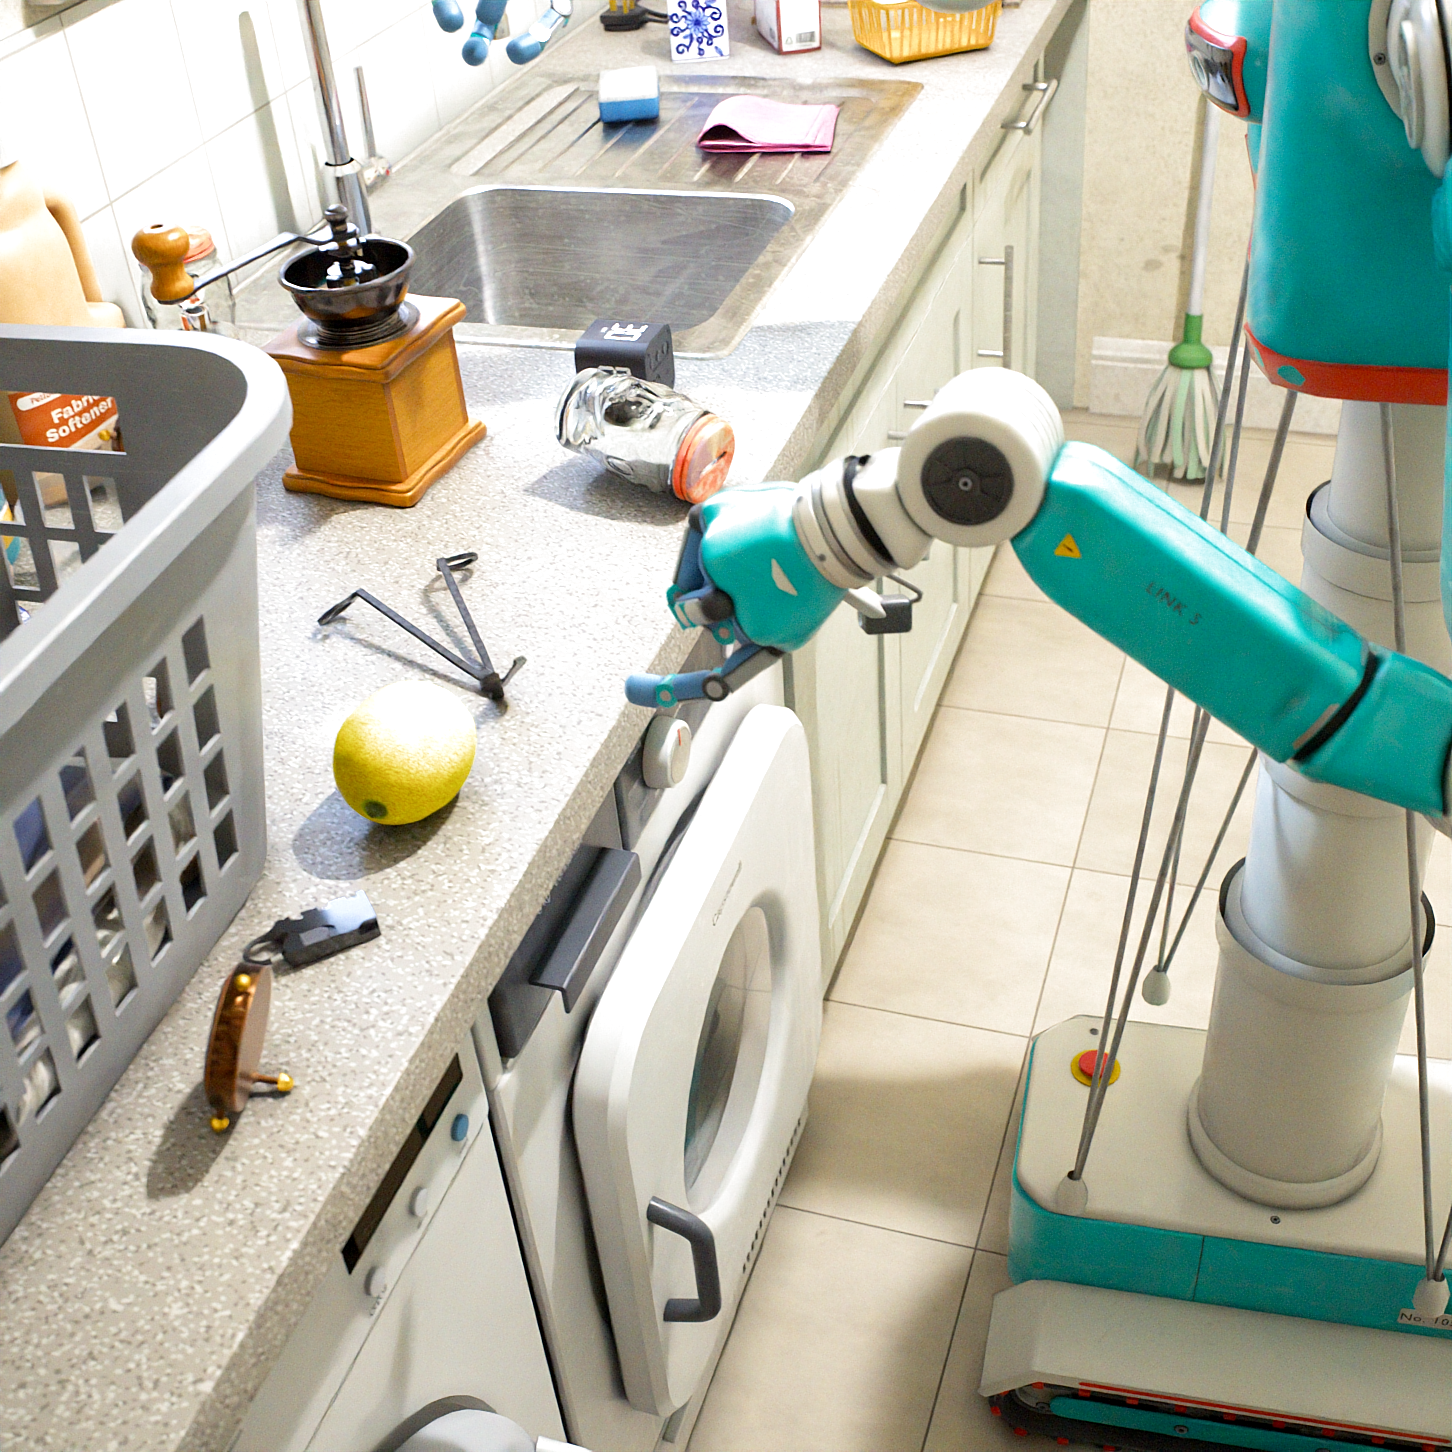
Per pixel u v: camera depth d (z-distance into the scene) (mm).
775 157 1833
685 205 1761
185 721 823
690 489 1217
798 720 1479
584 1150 1189
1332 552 1161
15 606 1001
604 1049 1169
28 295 1238
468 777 1013
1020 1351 1556
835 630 1742
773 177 1784
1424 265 866
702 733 1362
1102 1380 1511
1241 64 963
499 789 1002
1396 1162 1540
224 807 885
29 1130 765
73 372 909
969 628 2691
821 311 1496
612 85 1969
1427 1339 1513
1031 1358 1539
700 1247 1248
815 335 1458
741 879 1359
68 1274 752
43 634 668
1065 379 3204
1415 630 1167
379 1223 923
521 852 956
